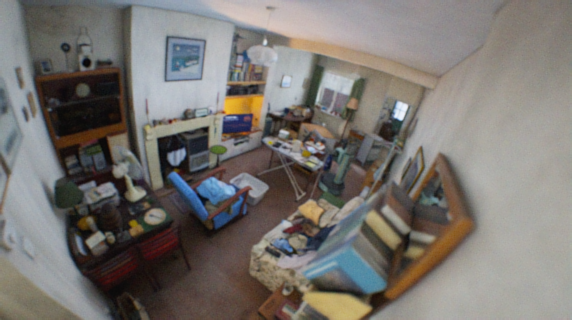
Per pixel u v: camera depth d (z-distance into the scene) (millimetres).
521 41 220
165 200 2799
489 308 120
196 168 3405
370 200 656
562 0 105
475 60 726
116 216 1382
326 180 3817
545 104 142
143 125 2348
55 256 736
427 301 237
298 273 1537
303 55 5284
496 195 203
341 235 583
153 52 1991
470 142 376
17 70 750
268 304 1406
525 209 136
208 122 3246
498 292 120
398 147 3265
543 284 78
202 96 2932
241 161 4260
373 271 414
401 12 785
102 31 1658
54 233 867
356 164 5350
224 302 1765
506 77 266
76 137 1801
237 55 3247
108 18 1633
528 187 143
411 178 1314
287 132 3787
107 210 1338
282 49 4489
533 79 175
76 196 1156
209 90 2982
